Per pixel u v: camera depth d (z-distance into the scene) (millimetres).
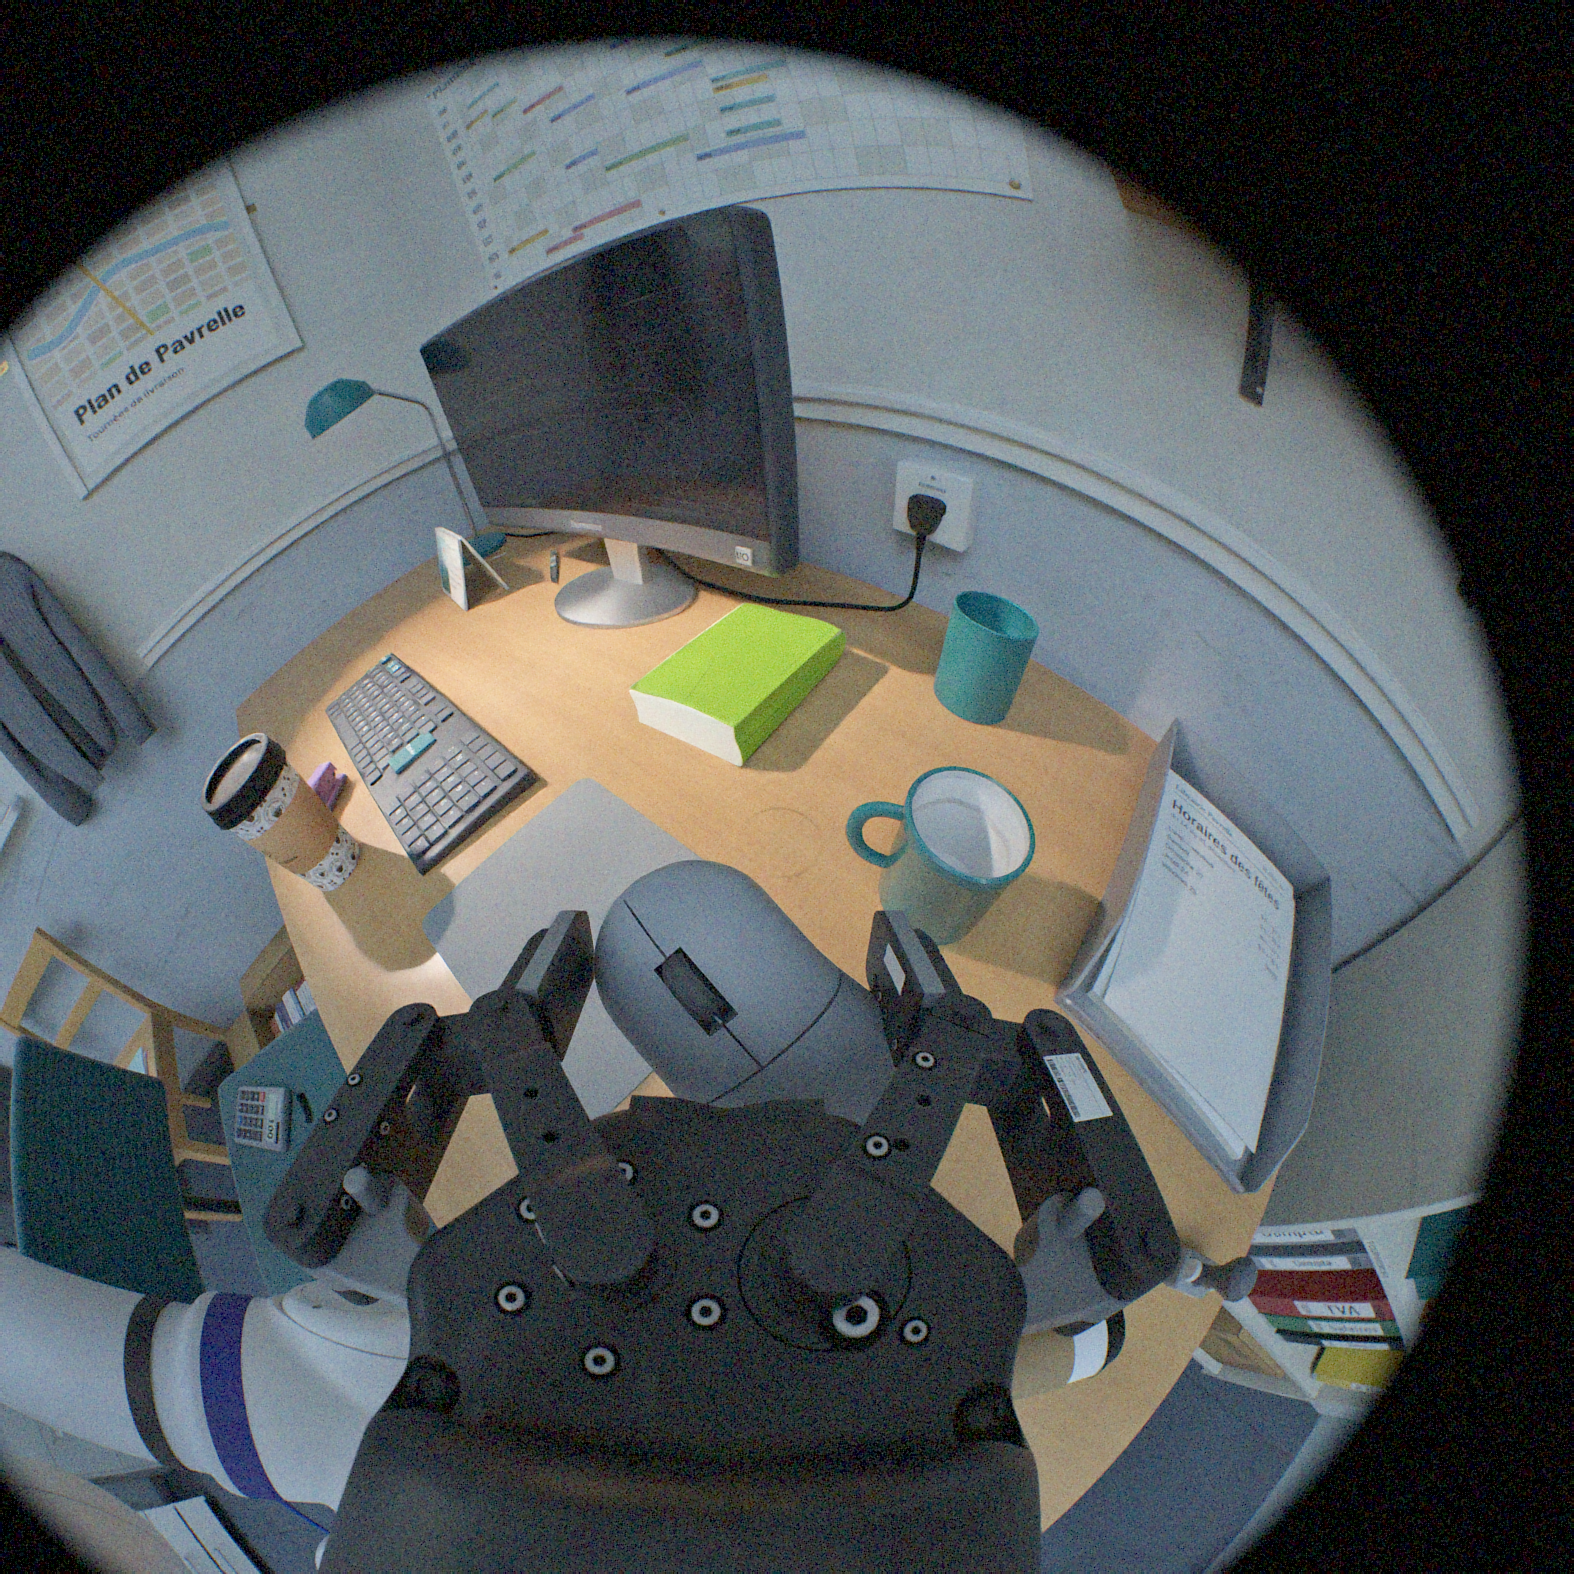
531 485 457
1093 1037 243
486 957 350
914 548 440
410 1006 97
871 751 382
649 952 122
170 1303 143
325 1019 354
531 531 791
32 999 554
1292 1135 120
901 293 173
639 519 408
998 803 252
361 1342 170
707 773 398
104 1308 96
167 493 369
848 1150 57
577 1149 61
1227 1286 93
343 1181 59
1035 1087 75
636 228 198
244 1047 991
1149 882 267
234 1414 98
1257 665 188
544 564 678
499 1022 92
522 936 353
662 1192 60
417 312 410
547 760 439
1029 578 358
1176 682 287
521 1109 67
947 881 235
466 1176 281
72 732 430
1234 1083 180
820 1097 109
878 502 422
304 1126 571
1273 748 213
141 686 564
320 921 404
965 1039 77
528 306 214
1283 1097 149
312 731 579
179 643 586
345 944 385
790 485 291
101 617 410
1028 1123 77
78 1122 308
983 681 338
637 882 131
